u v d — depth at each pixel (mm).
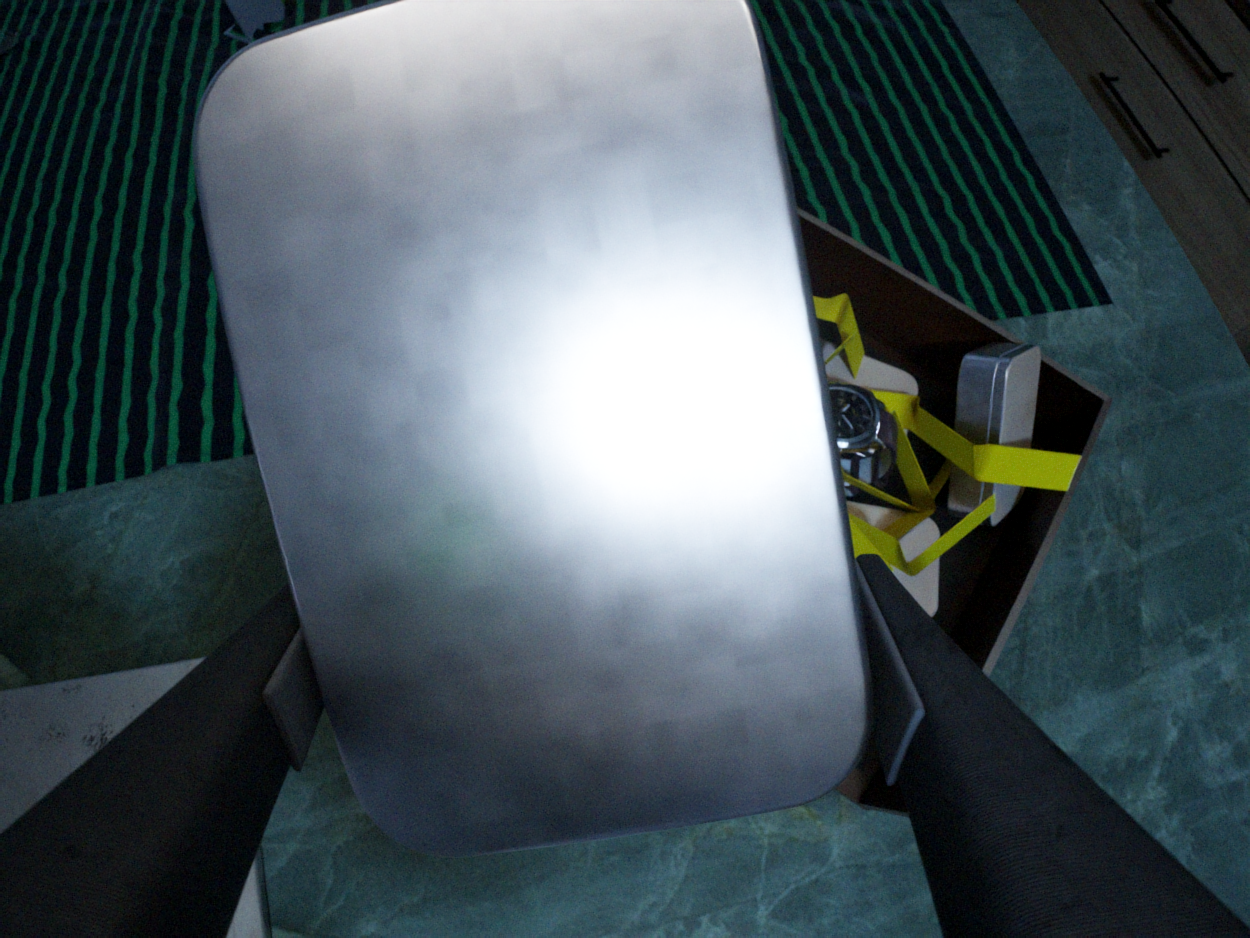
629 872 368
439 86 69
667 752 79
